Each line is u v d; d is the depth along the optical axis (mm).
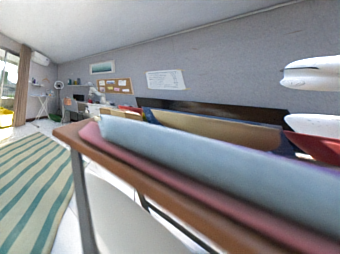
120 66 2331
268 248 139
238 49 1676
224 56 1708
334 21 1503
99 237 327
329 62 641
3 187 817
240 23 1718
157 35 2031
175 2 1462
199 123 436
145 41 2159
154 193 163
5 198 755
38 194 797
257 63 1604
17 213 694
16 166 1002
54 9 1457
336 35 1484
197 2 1497
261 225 146
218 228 141
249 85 1597
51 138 1650
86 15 1545
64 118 2702
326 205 146
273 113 1440
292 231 148
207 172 166
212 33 1797
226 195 175
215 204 155
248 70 1617
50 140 1565
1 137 1433
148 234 372
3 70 2130
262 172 161
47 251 595
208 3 1527
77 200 274
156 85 1960
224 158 172
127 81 2198
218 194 172
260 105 1554
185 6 1529
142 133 205
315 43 1510
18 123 1987
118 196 447
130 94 2132
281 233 143
